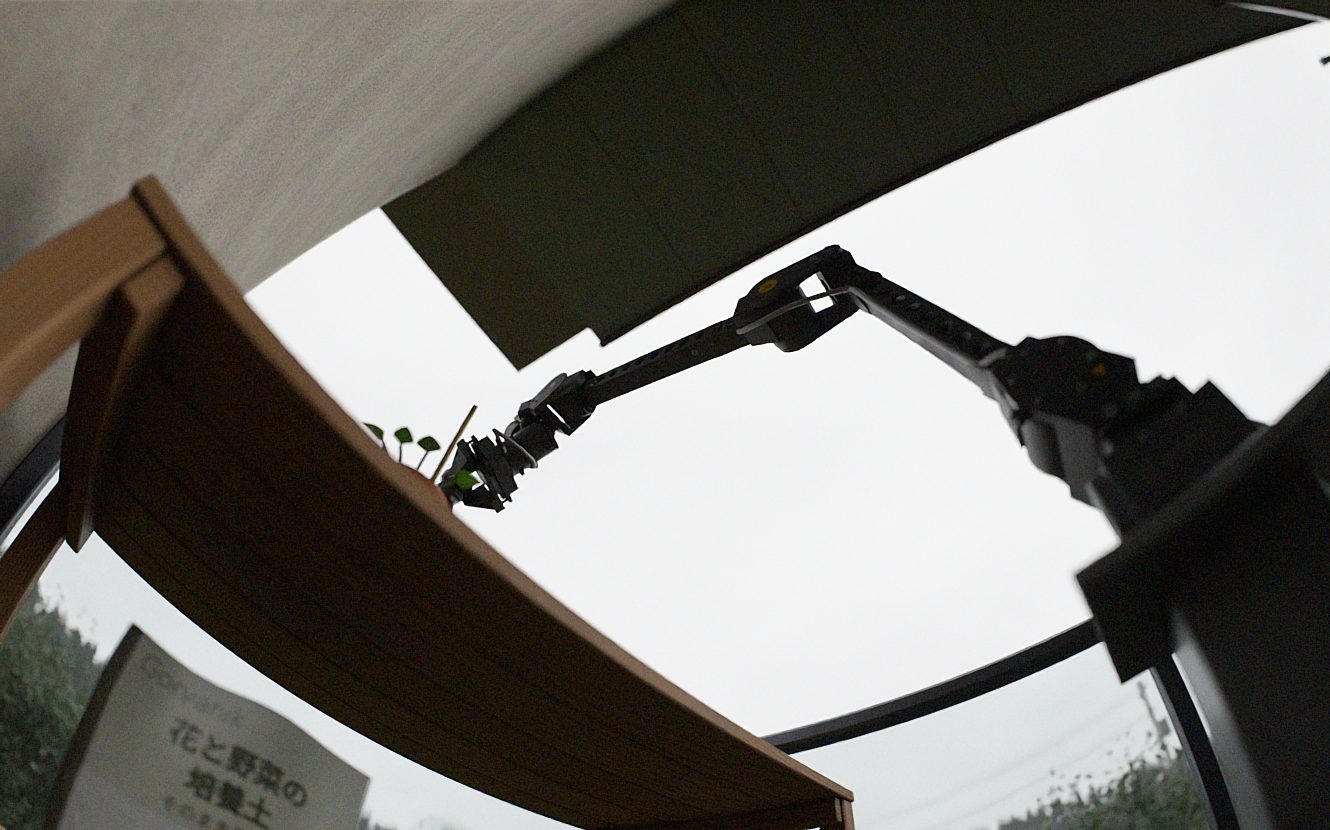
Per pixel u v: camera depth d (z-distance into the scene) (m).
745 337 0.688
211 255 0.195
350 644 0.374
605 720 0.430
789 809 0.619
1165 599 0.190
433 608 0.331
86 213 0.180
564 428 0.878
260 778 0.207
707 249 1.851
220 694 0.213
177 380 0.220
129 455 0.255
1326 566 0.120
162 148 0.218
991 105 1.498
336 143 0.538
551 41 0.864
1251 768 0.106
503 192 1.709
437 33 0.455
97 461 0.219
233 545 0.305
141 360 0.196
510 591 0.315
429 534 0.285
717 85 1.515
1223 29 1.107
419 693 0.420
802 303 0.609
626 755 0.486
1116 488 0.232
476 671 0.383
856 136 1.602
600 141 1.620
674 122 1.587
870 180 1.691
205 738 0.189
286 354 0.227
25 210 0.116
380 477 0.260
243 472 0.261
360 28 0.318
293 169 0.490
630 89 1.519
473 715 0.441
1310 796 0.076
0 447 0.200
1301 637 0.117
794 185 1.711
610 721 0.431
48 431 0.298
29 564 0.218
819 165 1.667
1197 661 0.162
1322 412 0.132
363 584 0.319
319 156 0.528
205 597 0.358
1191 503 0.166
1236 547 0.164
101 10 0.080
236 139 0.309
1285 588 0.134
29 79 0.065
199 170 0.293
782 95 1.531
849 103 1.537
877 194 1.697
